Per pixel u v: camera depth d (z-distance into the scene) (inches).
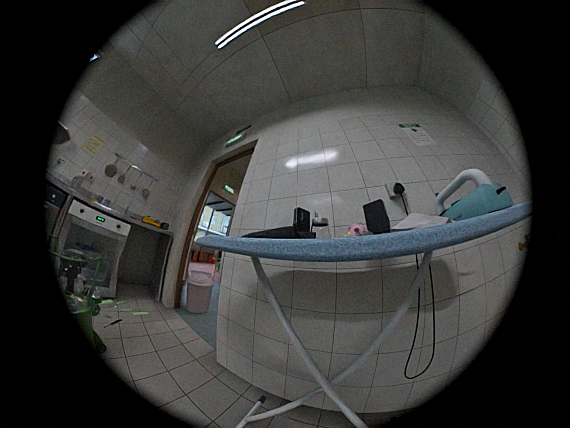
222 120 69.13
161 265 35.57
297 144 36.31
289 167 32.50
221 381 8.05
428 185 15.88
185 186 65.12
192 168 74.76
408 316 9.10
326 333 12.75
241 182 130.60
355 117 33.07
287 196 28.15
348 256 4.43
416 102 25.97
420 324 7.41
